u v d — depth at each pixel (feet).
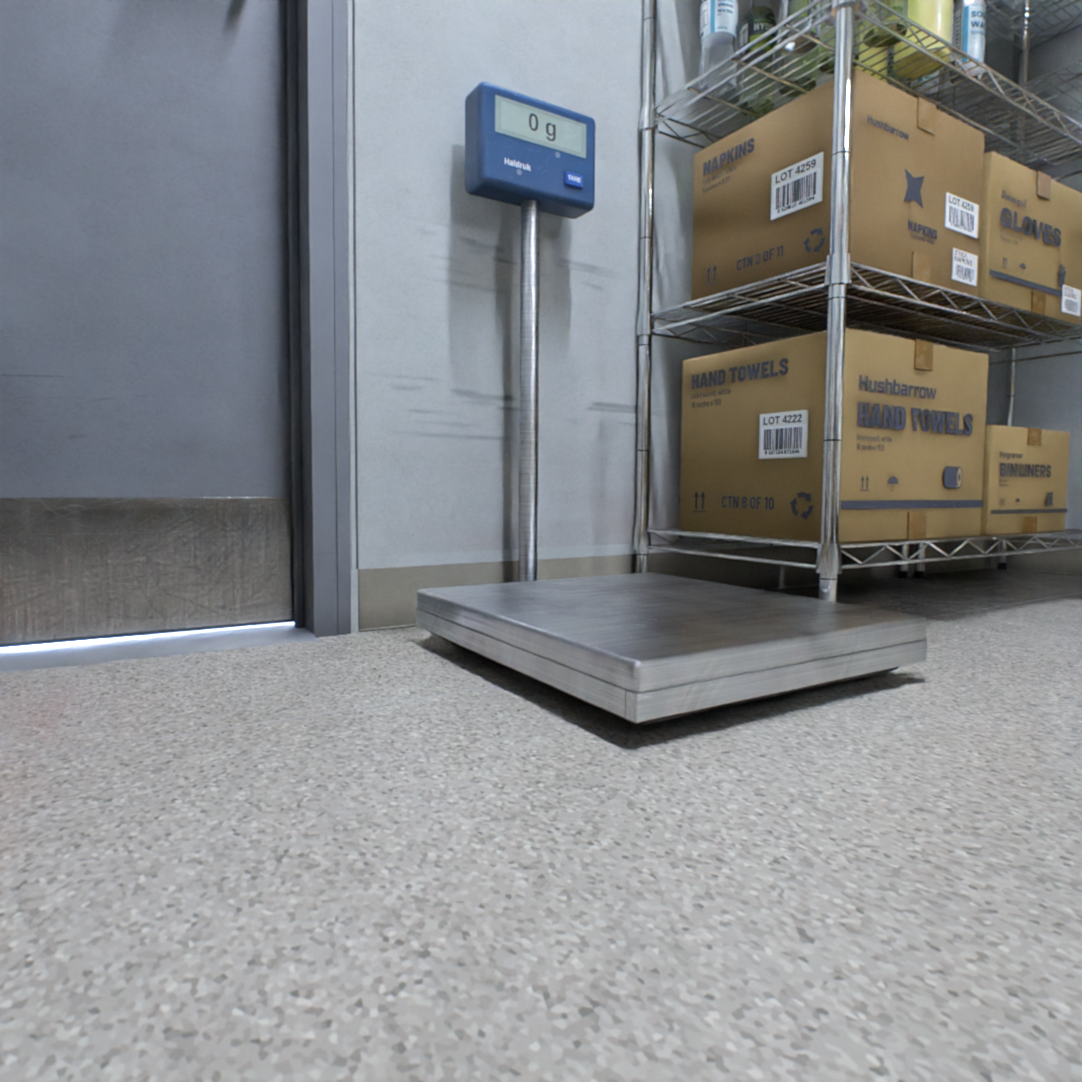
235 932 1.231
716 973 1.139
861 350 3.570
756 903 1.333
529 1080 0.929
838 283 3.340
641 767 1.979
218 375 3.547
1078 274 4.698
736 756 2.064
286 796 1.773
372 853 1.503
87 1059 0.951
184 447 3.488
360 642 3.510
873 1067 0.952
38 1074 0.925
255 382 3.640
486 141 3.627
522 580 4.009
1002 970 1.146
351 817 1.665
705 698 2.232
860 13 3.343
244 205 3.560
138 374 3.366
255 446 3.659
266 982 1.108
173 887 1.366
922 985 1.111
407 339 3.803
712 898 1.348
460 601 3.133
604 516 4.555
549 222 4.213
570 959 1.171
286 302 3.694
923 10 3.818
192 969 1.135
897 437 3.770
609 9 4.341
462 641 3.067
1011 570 6.842
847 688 2.772
